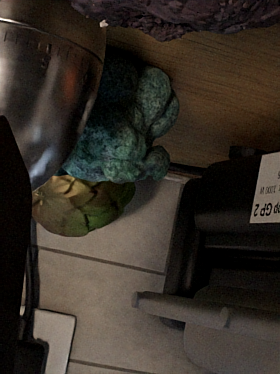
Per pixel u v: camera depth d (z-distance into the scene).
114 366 0.715
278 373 0.421
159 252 0.730
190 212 0.564
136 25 0.189
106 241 0.716
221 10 0.167
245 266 0.504
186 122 0.526
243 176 0.497
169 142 0.601
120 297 0.719
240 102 0.452
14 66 0.271
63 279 0.704
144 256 0.726
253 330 0.410
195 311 0.473
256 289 0.481
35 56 0.273
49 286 0.701
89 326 0.710
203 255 0.559
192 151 0.618
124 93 0.394
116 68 0.391
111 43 0.392
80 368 0.706
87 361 0.708
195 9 0.167
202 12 0.168
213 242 0.542
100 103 0.392
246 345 0.454
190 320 0.484
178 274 0.561
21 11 0.273
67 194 0.535
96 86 0.296
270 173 0.466
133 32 0.370
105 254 0.716
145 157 0.420
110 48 0.401
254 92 0.426
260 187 0.473
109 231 0.717
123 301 0.719
